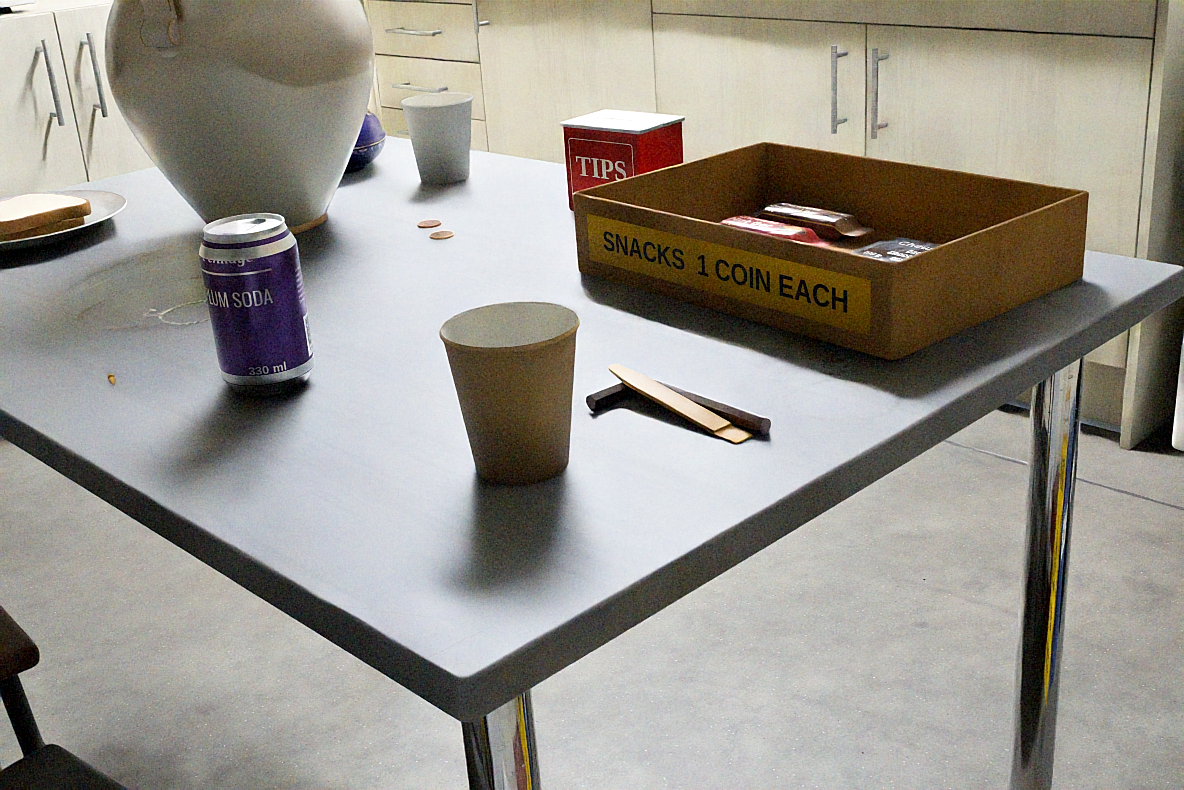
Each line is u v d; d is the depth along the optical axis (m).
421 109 1.478
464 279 1.173
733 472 0.784
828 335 0.965
